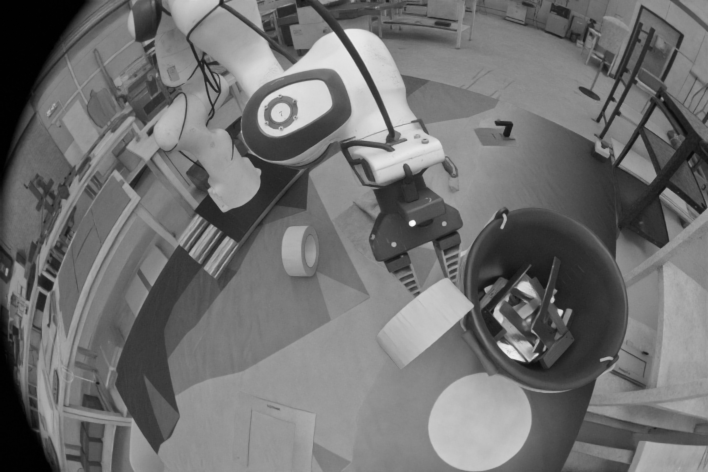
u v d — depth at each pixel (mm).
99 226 642
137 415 401
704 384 191
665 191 1690
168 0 91
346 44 122
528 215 442
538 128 944
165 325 554
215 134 492
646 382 634
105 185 793
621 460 395
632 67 4315
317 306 602
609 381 666
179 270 639
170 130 353
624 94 1563
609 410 617
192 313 578
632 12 1874
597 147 837
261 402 487
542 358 412
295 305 602
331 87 195
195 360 519
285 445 447
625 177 1594
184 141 406
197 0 106
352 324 584
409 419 489
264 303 602
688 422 502
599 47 4128
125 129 1269
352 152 249
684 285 443
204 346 539
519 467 424
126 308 1040
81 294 483
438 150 208
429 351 557
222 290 614
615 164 1610
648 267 513
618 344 325
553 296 517
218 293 610
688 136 681
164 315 568
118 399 745
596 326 402
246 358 536
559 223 444
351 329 579
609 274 398
